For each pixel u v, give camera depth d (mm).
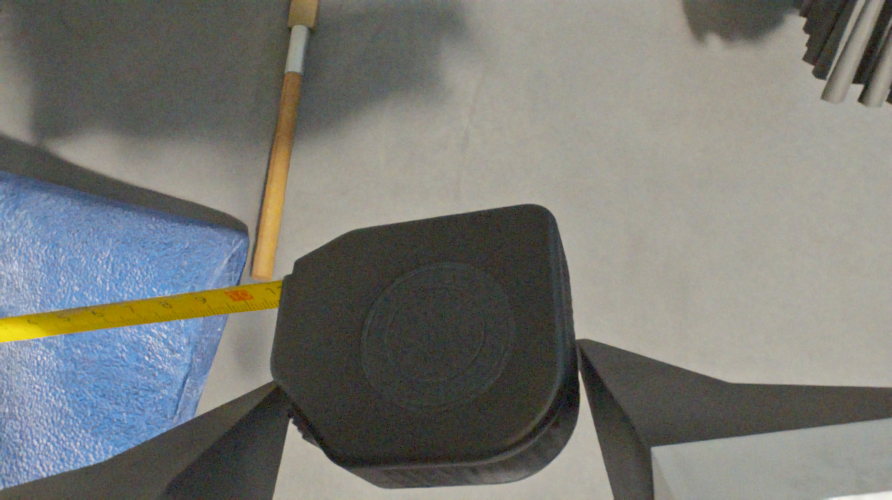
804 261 271
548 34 326
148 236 276
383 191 302
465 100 316
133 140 326
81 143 328
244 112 326
